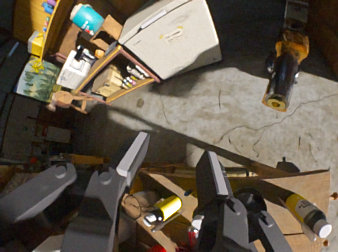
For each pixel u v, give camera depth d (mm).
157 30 829
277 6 793
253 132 877
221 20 1274
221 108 1088
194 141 1177
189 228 236
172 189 307
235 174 647
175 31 837
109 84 1704
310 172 142
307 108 621
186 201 276
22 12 520
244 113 952
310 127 589
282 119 748
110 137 2096
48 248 131
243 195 178
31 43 829
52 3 521
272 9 840
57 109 2669
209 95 1188
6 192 228
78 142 3241
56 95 2205
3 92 1854
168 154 1316
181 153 1229
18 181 381
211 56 1095
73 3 746
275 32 831
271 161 743
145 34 864
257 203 160
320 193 110
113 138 2027
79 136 3280
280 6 766
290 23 450
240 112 975
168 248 261
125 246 350
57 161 1044
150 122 1582
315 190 119
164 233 282
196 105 1251
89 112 3120
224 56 1166
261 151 806
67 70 1213
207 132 1121
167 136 1377
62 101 2336
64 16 859
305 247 84
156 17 684
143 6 870
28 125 2588
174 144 1301
